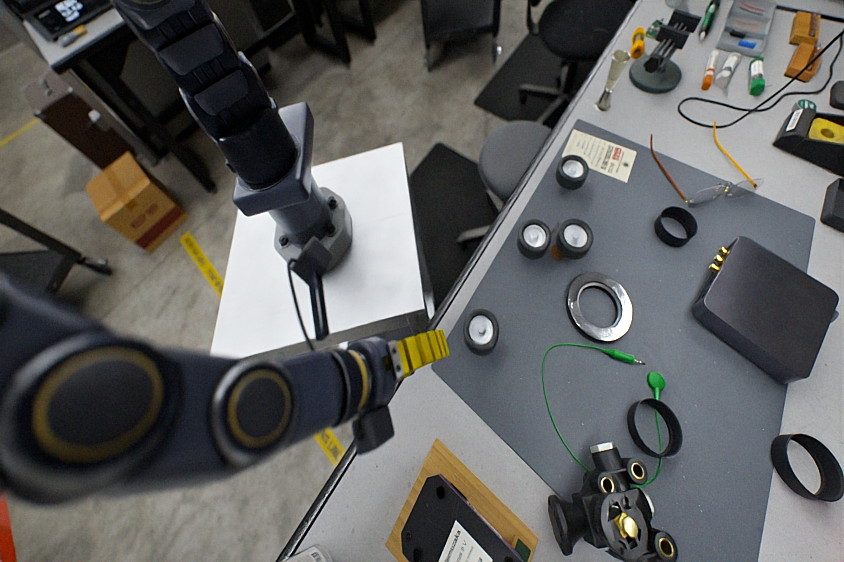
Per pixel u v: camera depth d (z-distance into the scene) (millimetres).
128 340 113
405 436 436
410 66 2228
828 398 391
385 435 218
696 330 446
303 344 539
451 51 2244
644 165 588
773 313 410
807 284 420
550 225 556
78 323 106
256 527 1086
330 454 1159
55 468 90
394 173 679
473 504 383
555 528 348
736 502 357
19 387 90
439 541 320
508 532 367
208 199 1879
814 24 669
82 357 102
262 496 1127
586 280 486
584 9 1377
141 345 115
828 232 486
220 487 1159
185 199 1907
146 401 109
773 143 574
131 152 2137
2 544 1170
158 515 1144
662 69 621
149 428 109
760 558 336
